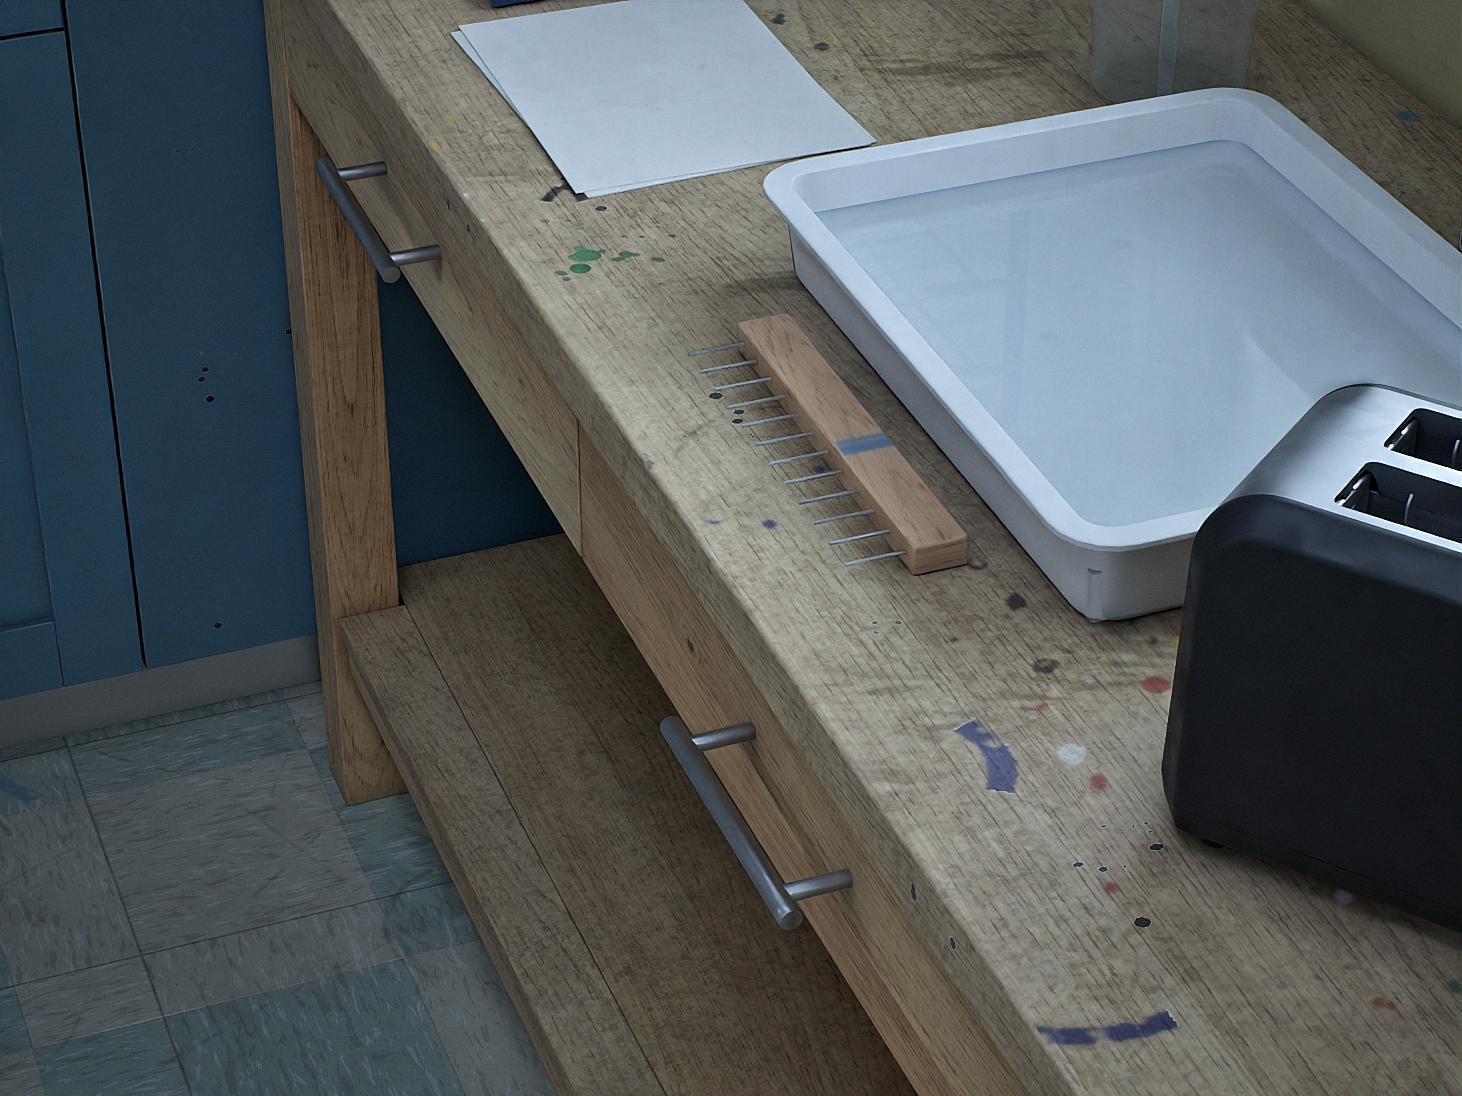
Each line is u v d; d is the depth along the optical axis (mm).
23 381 2644
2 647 2768
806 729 1521
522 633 2709
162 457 2728
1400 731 1323
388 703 2627
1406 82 2093
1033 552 1598
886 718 1500
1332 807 1358
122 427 2699
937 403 1671
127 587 2783
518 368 1976
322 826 2815
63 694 2900
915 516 1610
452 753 2571
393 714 2614
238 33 2554
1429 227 1776
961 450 1657
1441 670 1300
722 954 2368
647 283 1847
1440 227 1904
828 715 1502
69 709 2910
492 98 2048
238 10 2544
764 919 2401
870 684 1522
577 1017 2311
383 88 2072
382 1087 2541
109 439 2701
